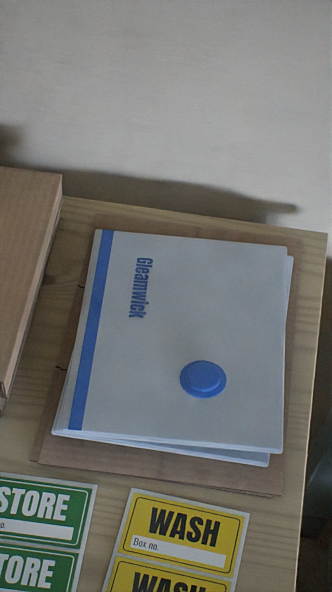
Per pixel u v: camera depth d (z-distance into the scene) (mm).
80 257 1058
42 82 1005
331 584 1690
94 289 1003
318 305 1038
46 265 1047
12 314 922
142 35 928
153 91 992
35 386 969
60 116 1046
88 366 948
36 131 1074
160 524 896
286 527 902
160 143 1061
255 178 1089
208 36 917
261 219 1155
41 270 994
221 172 1089
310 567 1786
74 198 1102
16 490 907
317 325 1024
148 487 917
